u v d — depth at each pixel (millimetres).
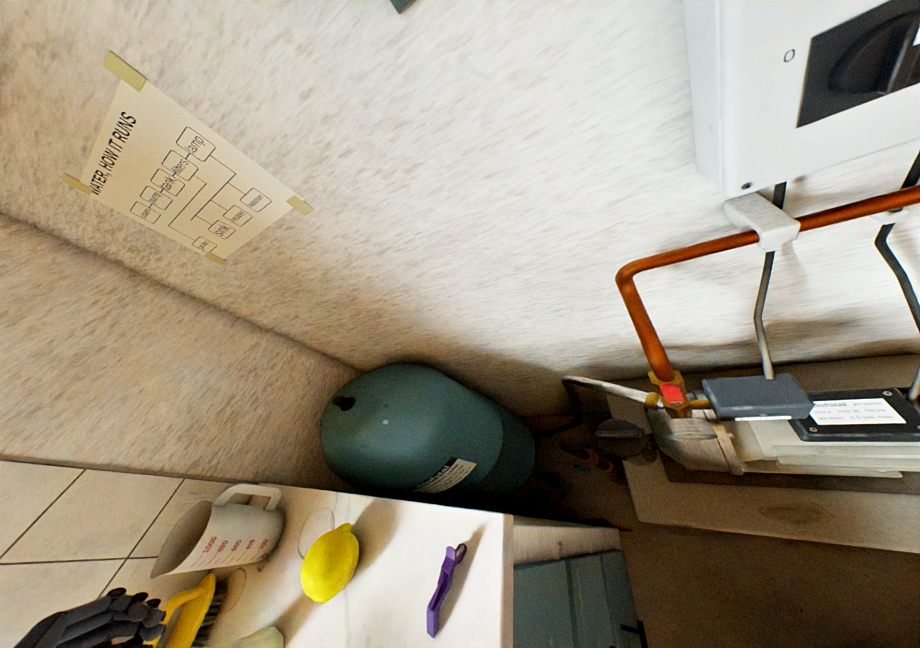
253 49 293
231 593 524
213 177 424
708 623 740
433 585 376
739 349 684
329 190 425
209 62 306
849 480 543
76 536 479
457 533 404
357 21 268
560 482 1117
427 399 676
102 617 273
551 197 400
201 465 633
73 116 369
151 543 538
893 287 477
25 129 390
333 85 313
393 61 291
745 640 698
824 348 646
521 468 892
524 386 1030
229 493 530
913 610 624
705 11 213
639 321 401
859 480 538
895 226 387
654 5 243
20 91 350
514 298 601
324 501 560
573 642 482
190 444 630
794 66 207
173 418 623
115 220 521
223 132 368
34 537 450
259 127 358
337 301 677
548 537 558
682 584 803
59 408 512
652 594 818
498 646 309
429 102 318
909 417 425
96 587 477
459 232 468
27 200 500
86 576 474
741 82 217
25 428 479
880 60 192
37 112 369
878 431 431
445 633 338
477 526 397
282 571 502
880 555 686
